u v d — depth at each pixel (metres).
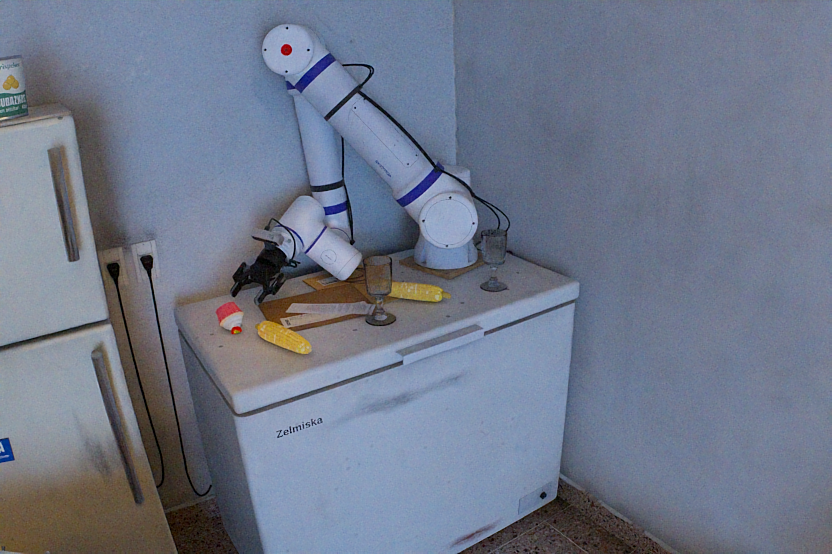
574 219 1.805
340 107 1.558
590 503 1.978
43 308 1.003
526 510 1.972
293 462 1.392
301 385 1.341
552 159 1.824
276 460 1.364
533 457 1.899
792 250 1.235
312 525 1.478
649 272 1.608
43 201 0.958
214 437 1.599
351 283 1.797
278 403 1.340
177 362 1.857
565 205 1.823
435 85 2.093
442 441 1.644
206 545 1.929
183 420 1.919
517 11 1.788
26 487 1.057
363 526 1.575
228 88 1.712
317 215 1.736
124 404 1.137
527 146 1.902
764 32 1.165
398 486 1.602
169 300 1.791
